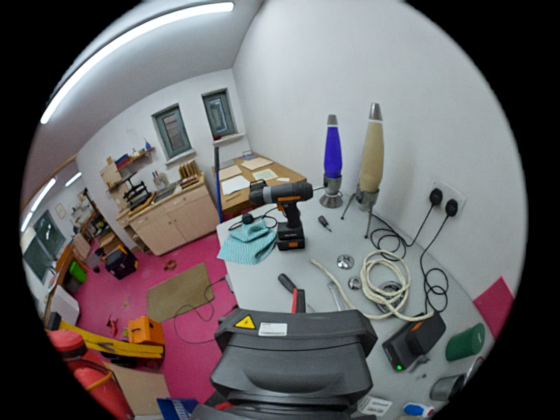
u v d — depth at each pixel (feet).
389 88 0.844
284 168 4.196
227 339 0.252
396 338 0.596
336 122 1.484
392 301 0.902
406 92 0.697
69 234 5.514
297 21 0.848
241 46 2.549
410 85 0.594
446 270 0.890
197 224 5.959
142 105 3.247
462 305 0.449
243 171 4.587
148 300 4.027
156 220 4.917
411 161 1.117
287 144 3.604
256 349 0.200
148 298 4.102
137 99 2.836
